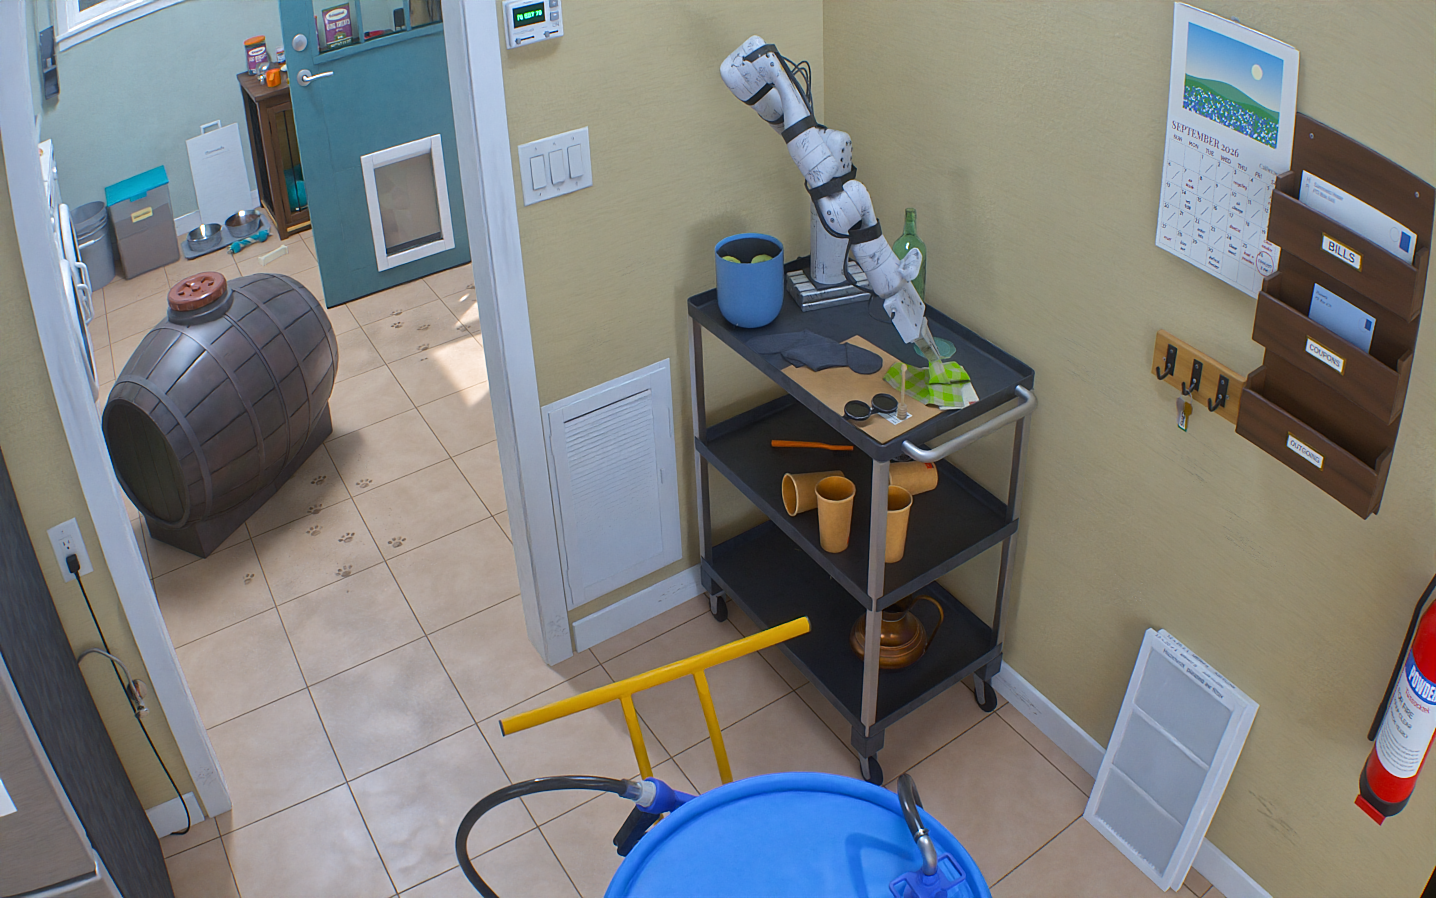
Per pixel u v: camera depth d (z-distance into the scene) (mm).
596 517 2893
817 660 2722
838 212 2173
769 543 3096
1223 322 1905
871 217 2185
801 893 1316
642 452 2898
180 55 5342
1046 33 2080
